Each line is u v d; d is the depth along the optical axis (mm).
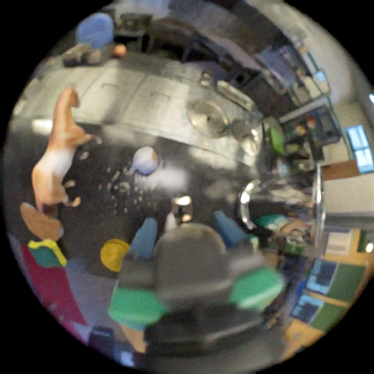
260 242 361
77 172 166
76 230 150
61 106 59
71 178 158
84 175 175
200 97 521
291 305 1279
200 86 534
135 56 365
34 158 93
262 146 707
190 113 475
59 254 100
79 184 168
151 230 96
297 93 2486
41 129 99
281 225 206
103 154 199
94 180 186
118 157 216
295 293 1365
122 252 179
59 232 114
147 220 108
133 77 359
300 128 2401
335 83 738
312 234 134
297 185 185
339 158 1468
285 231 199
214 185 315
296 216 169
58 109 57
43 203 66
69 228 141
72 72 188
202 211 292
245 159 602
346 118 1081
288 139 2866
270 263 2081
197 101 502
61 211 136
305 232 149
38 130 92
